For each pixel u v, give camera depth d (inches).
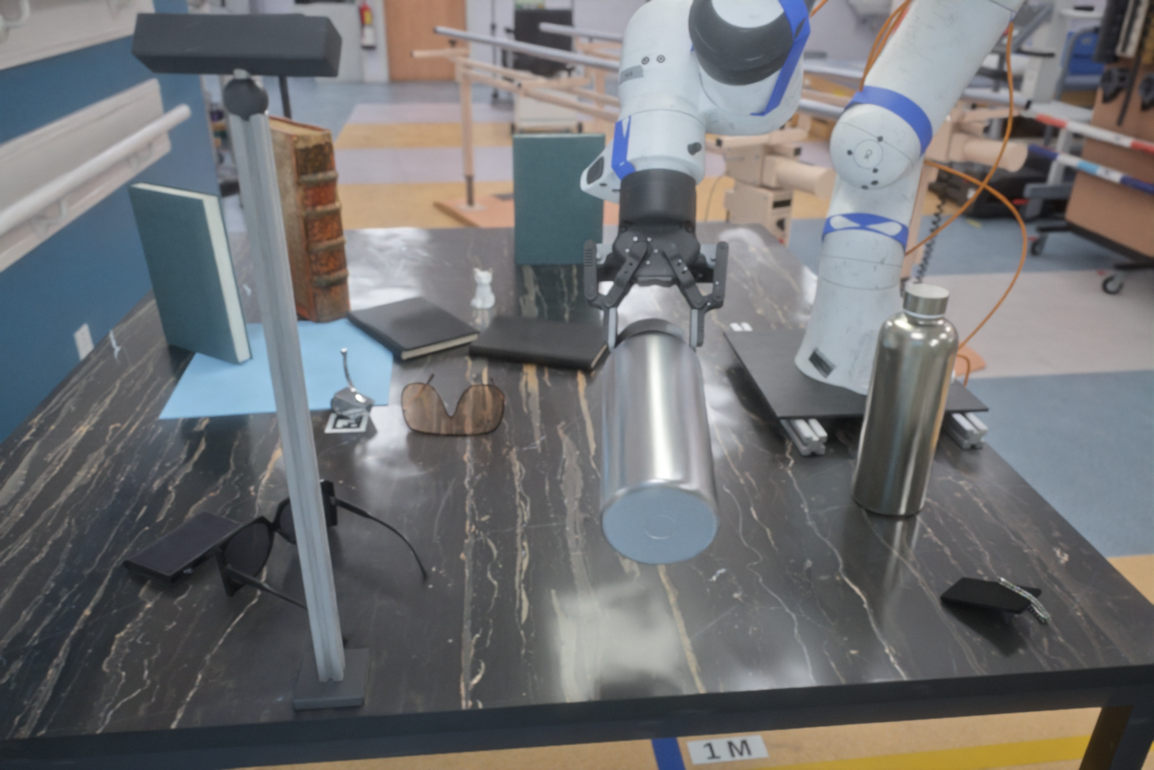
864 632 33.40
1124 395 114.72
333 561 36.99
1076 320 138.13
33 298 76.57
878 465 39.48
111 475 42.85
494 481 42.66
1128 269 146.78
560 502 41.09
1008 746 63.68
